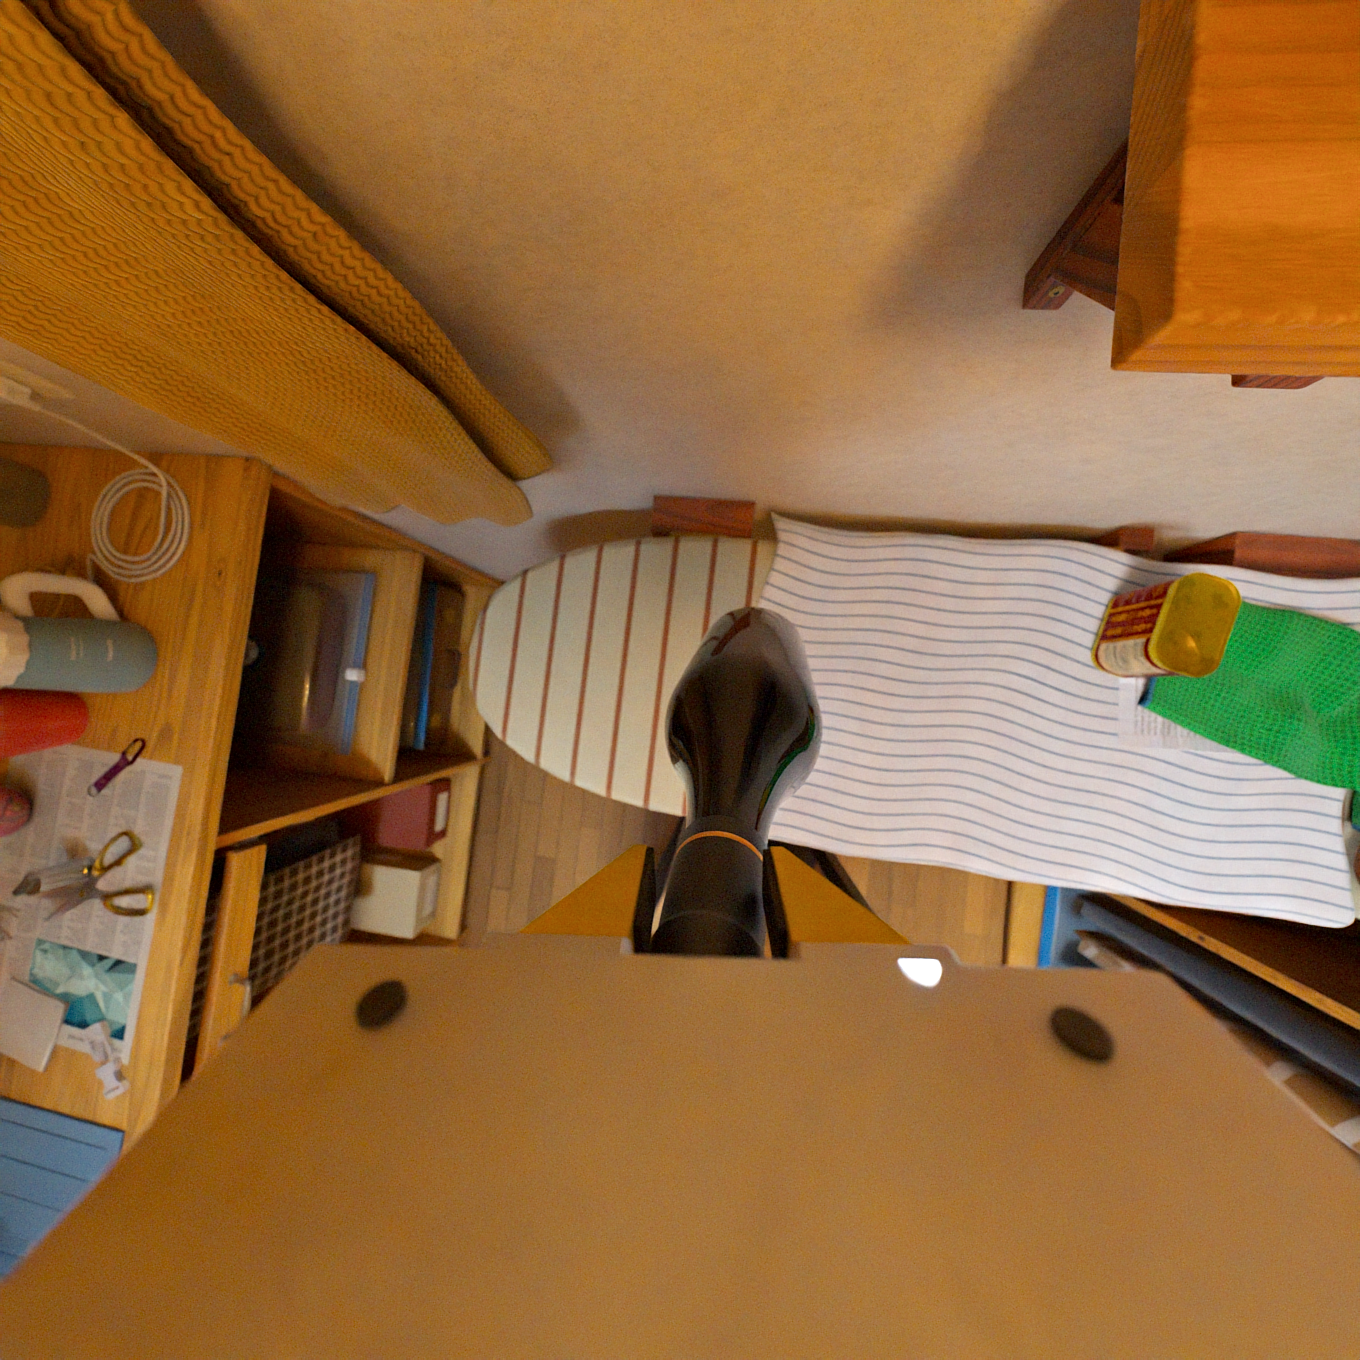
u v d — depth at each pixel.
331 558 1.106
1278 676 0.506
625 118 0.215
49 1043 0.656
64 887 0.670
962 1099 0.052
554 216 0.265
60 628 0.585
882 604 0.564
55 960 0.666
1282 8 0.110
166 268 0.200
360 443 0.337
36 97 0.134
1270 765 0.494
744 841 0.141
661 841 1.444
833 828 0.554
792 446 0.481
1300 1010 0.709
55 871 0.625
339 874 1.133
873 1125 0.050
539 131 0.224
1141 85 0.127
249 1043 0.061
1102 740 0.528
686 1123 0.051
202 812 0.653
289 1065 0.058
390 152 0.241
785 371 0.371
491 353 0.390
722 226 0.260
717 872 0.126
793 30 0.180
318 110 0.226
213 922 0.852
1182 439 0.399
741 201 0.246
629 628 0.602
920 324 0.311
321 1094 0.055
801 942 0.090
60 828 0.676
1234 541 0.555
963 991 0.064
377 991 0.066
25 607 0.576
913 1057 0.057
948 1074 0.055
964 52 0.181
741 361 0.365
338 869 1.128
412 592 1.076
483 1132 0.051
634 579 0.604
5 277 0.213
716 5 0.176
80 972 0.660
